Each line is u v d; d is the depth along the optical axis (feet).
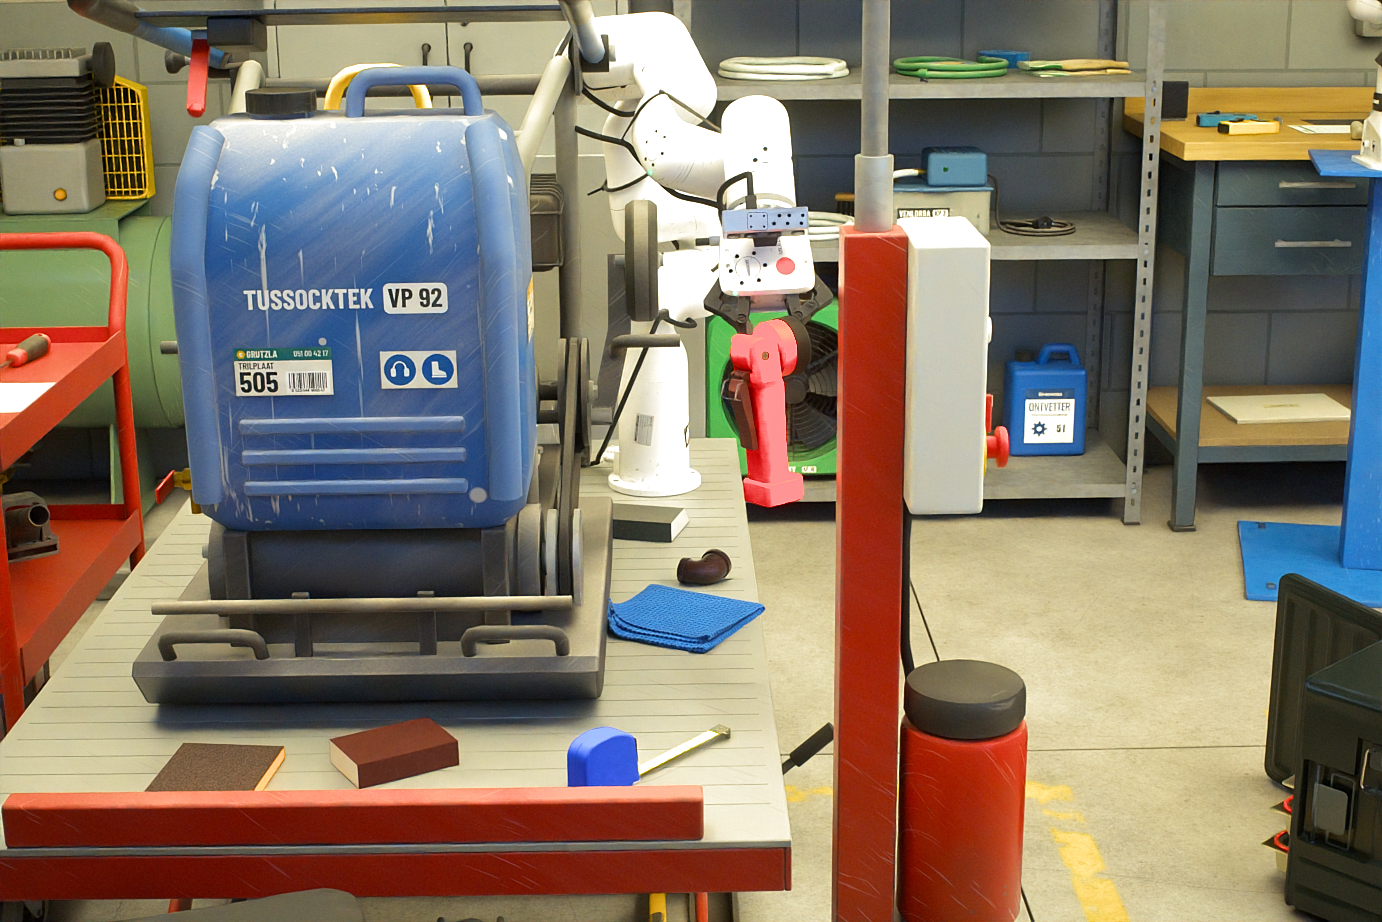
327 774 6.007
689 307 8.647
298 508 6.171
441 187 5.921
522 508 6.503
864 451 6.245
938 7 15.682
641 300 7.897
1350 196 14.281
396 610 6.201
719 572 7.589
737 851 5.575
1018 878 6.670
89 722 6.392
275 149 5.971
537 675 6.261
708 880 5.599
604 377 7.962
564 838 5.556
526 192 6.515
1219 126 14.509
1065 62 14.936
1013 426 15.757
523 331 6.092
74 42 15.653
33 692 10.003
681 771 6.006
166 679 6.243
